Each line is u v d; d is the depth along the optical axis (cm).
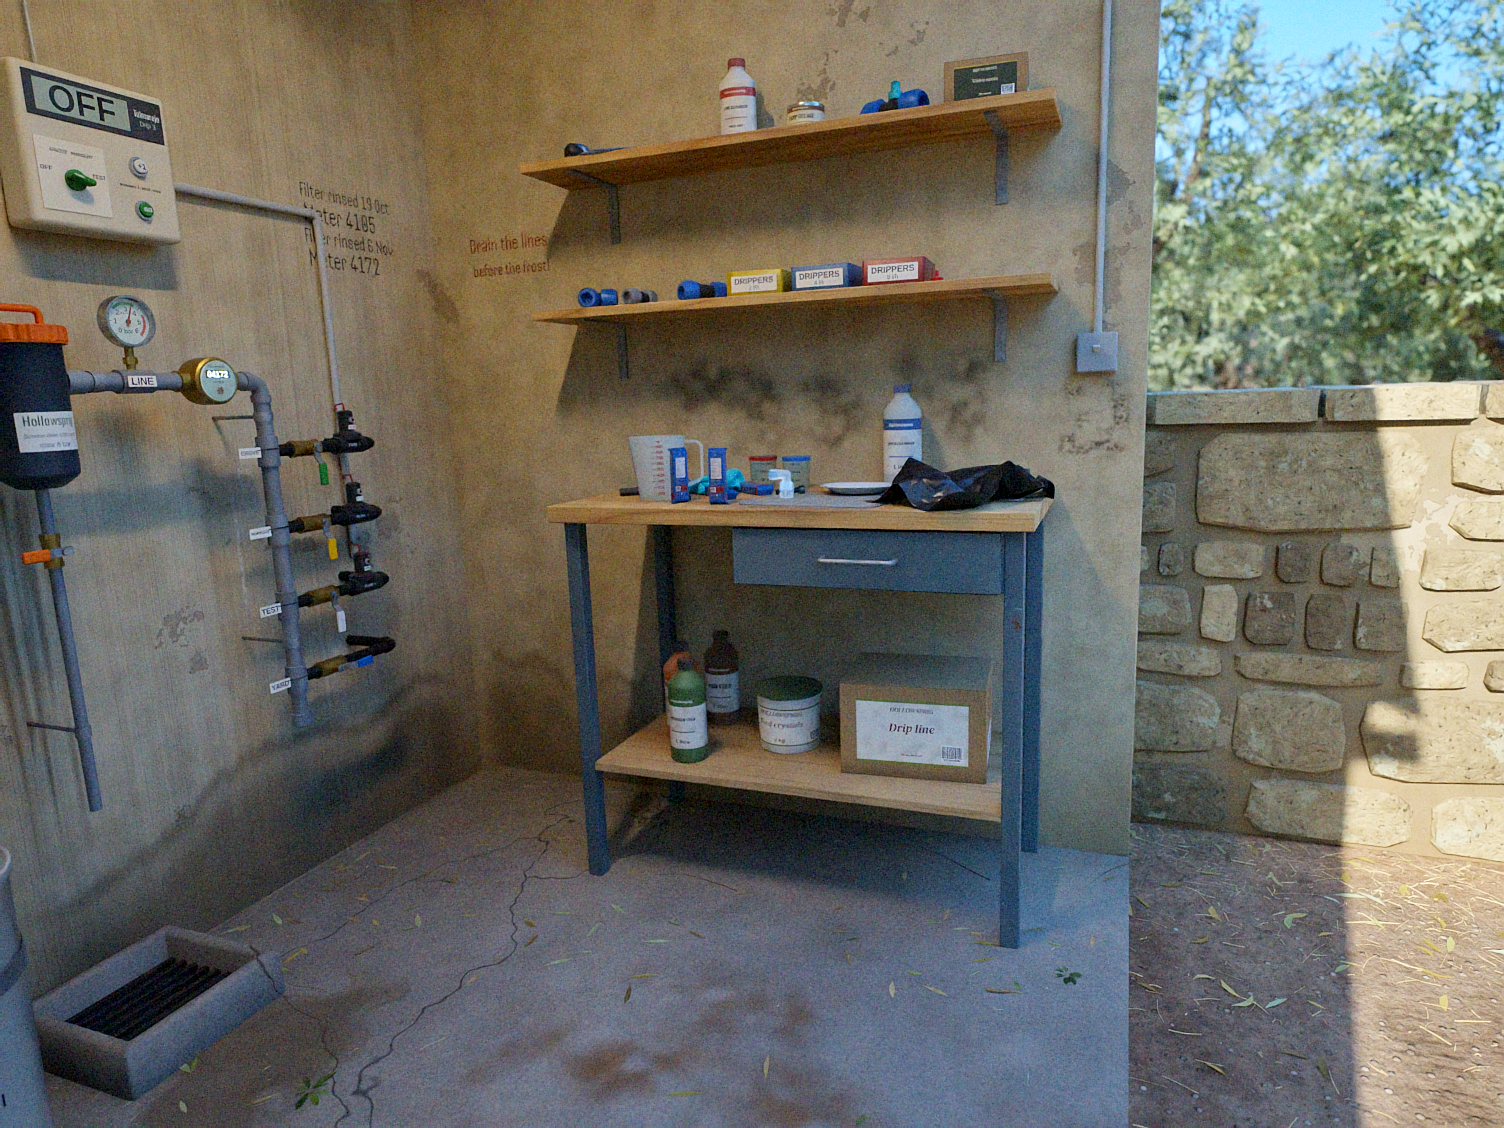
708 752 211.6
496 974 180.7
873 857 220.5
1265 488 209.4
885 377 217.1
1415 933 183.9
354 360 230.2
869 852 223.0
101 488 174.3
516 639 268.8
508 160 242.3
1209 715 222.5
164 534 186.1
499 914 201.8
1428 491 200.3
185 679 191.3
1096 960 178.4
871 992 171.3
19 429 144.7
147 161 172.8
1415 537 202.6
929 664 207.5
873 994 170.7
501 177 244.0
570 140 235.1
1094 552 207.3
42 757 166.3
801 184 216.2
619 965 182.2
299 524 197.9
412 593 251.6
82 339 170.3
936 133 195.4
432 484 257.5
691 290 214.2
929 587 174.3
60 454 148.9
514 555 263.8
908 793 189.1
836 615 232.0
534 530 259.9
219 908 200.2
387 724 244.6
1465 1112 139.4
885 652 229.1
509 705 273.9
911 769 195.8
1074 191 195.9
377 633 240.2
